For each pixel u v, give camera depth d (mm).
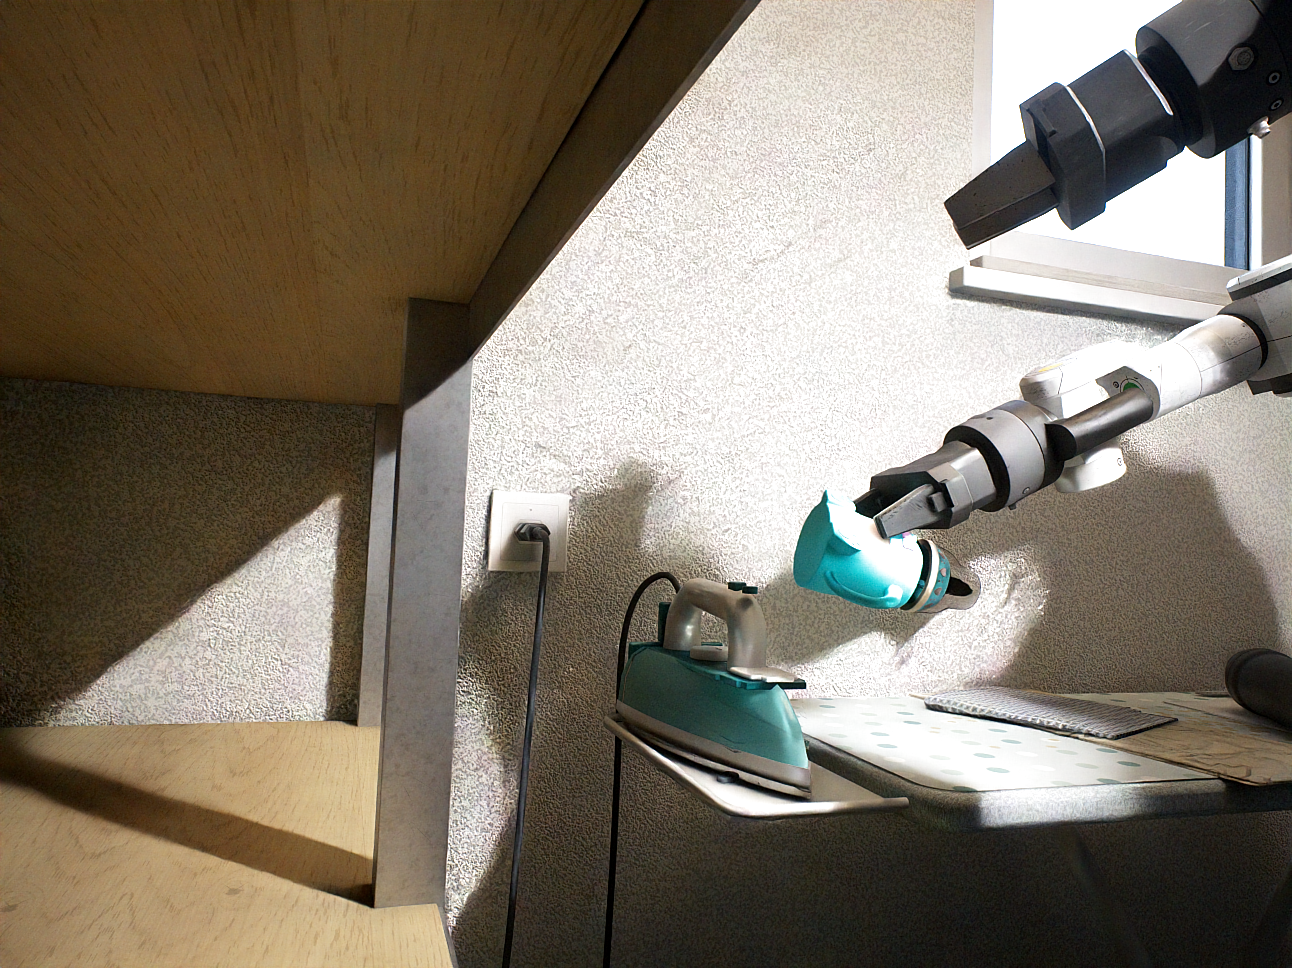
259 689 894
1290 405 1346
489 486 973
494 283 407
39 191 343
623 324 1027
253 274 446
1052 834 861
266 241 393
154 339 619
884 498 868
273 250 405
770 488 1076
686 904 1023
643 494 1026
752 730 708
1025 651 1180
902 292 1144
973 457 816
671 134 1055
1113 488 1236
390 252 401
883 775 704
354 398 866
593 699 999
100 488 859
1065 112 519
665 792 1020
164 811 598
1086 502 1221
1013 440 831
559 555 984
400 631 469
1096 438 825
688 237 1056
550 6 209
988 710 935
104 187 336
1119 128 522
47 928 423
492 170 305
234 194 338
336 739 819
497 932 957
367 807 625
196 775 685
